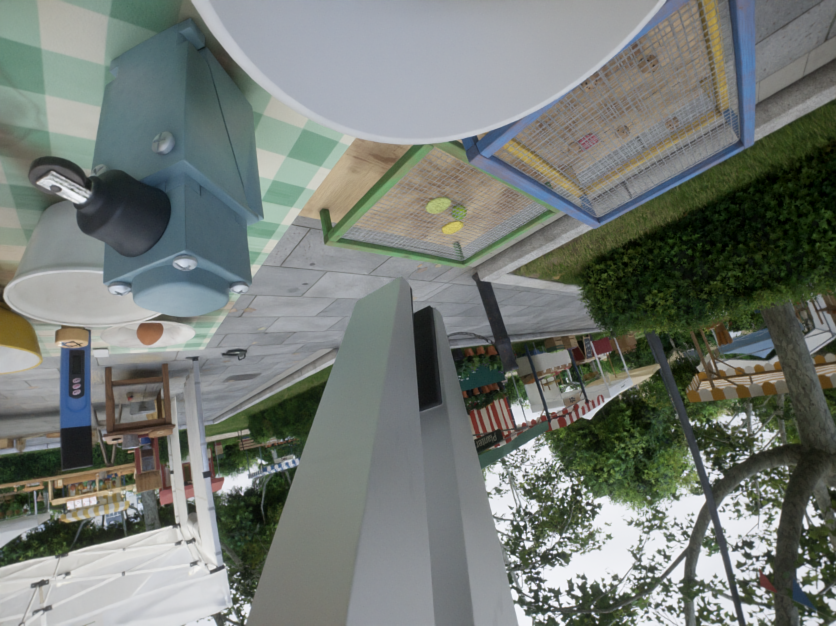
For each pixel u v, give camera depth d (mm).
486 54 75
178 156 98
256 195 141
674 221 2229
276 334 2977
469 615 54
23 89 117
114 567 3841
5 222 179
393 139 71
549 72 68
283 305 2368
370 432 56
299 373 4799
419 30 79
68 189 75
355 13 76
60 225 170
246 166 138
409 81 75
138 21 112
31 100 123
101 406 4134
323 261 1890
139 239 93
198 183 108
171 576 3505
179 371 3381
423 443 80
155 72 112
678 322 2245
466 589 57
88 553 3749
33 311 189
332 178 606
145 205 91
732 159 1538
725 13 845
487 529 71
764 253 1784
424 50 78
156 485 2905
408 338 80
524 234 2191
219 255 110
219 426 10313
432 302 3208
